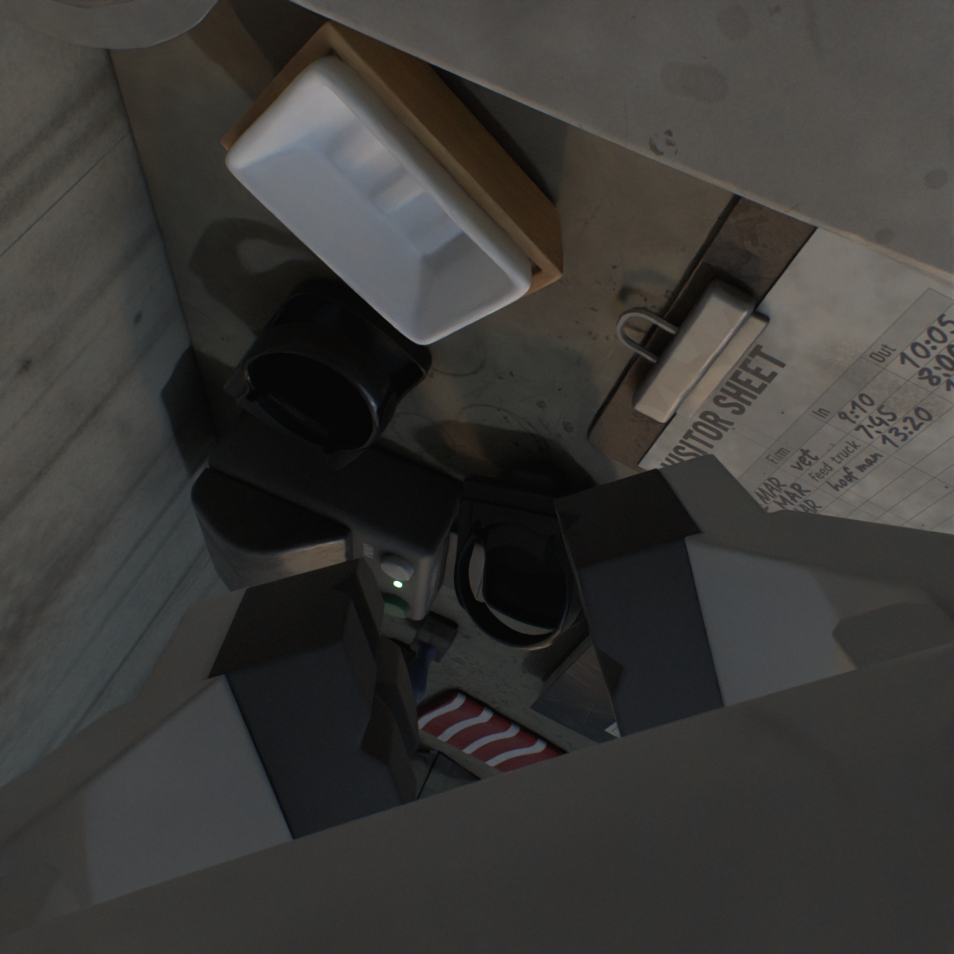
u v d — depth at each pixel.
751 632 0.065
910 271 0.362
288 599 0.075
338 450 0.541
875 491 0.472
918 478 0.453
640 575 0.068
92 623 0.671
